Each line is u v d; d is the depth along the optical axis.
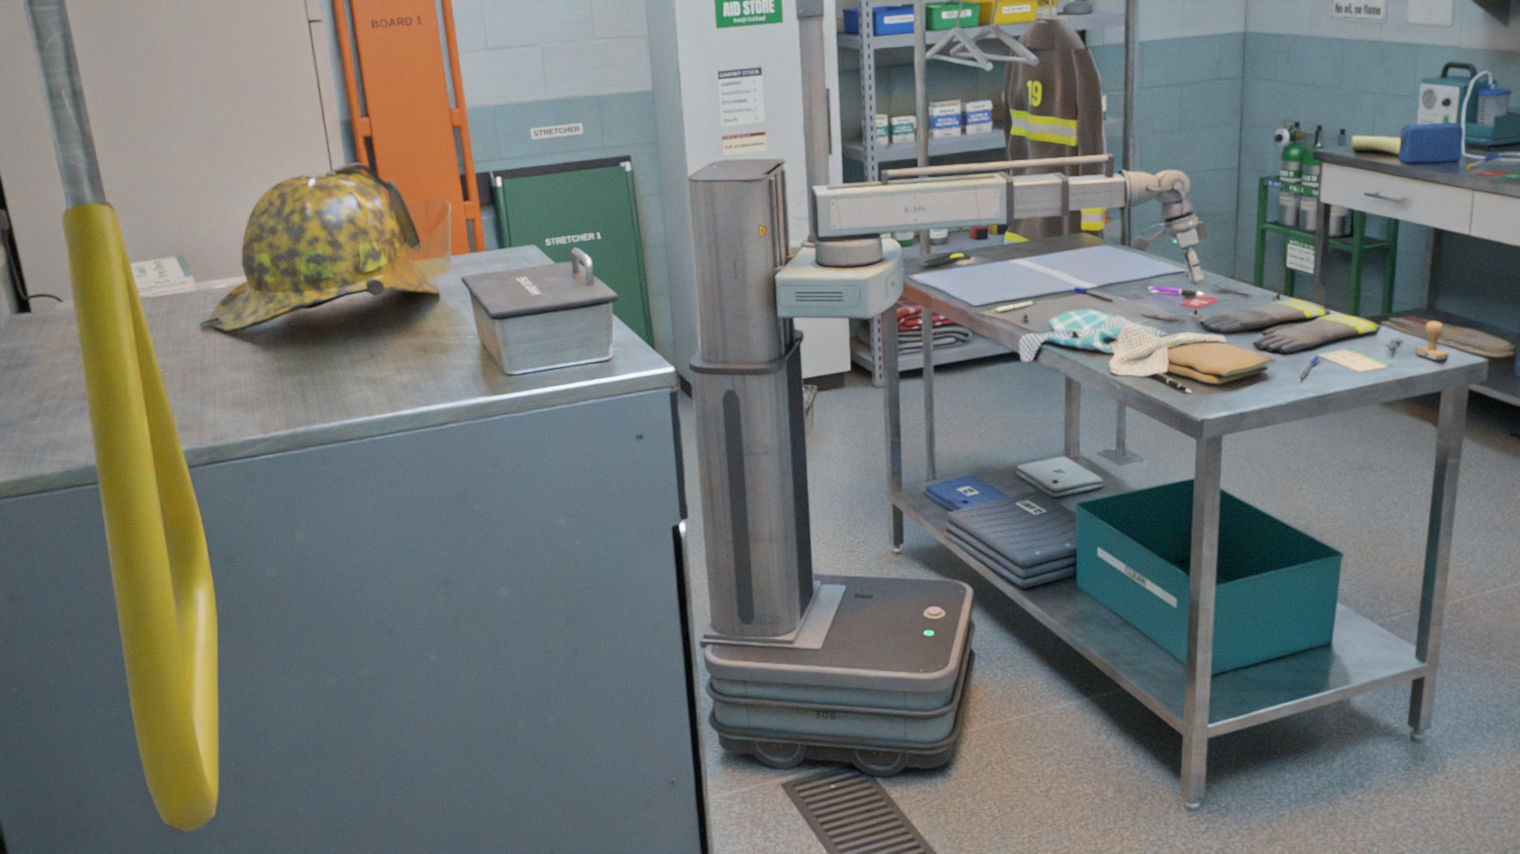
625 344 1.877
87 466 1.559
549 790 1.876
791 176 5.397
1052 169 4.333
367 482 1.672
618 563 1.814
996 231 5.884
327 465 1.650
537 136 5.404
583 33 5.354
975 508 3.821
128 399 0.294
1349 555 4.041
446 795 1.826
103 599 1.606
